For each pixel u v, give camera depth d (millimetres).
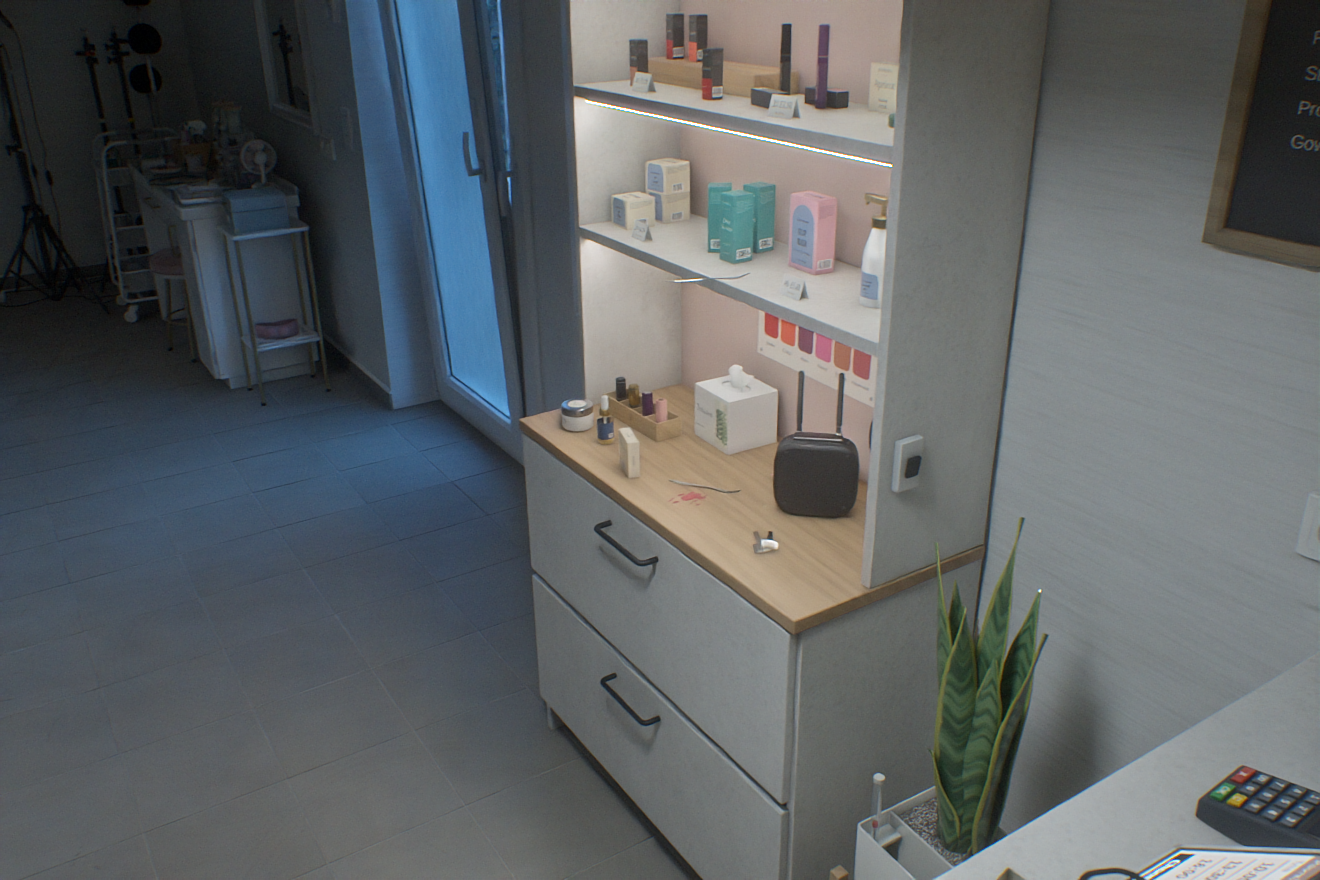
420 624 3042
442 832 2328
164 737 2618
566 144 3128
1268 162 1284
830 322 1630
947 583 1791
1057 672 1754
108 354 5098
